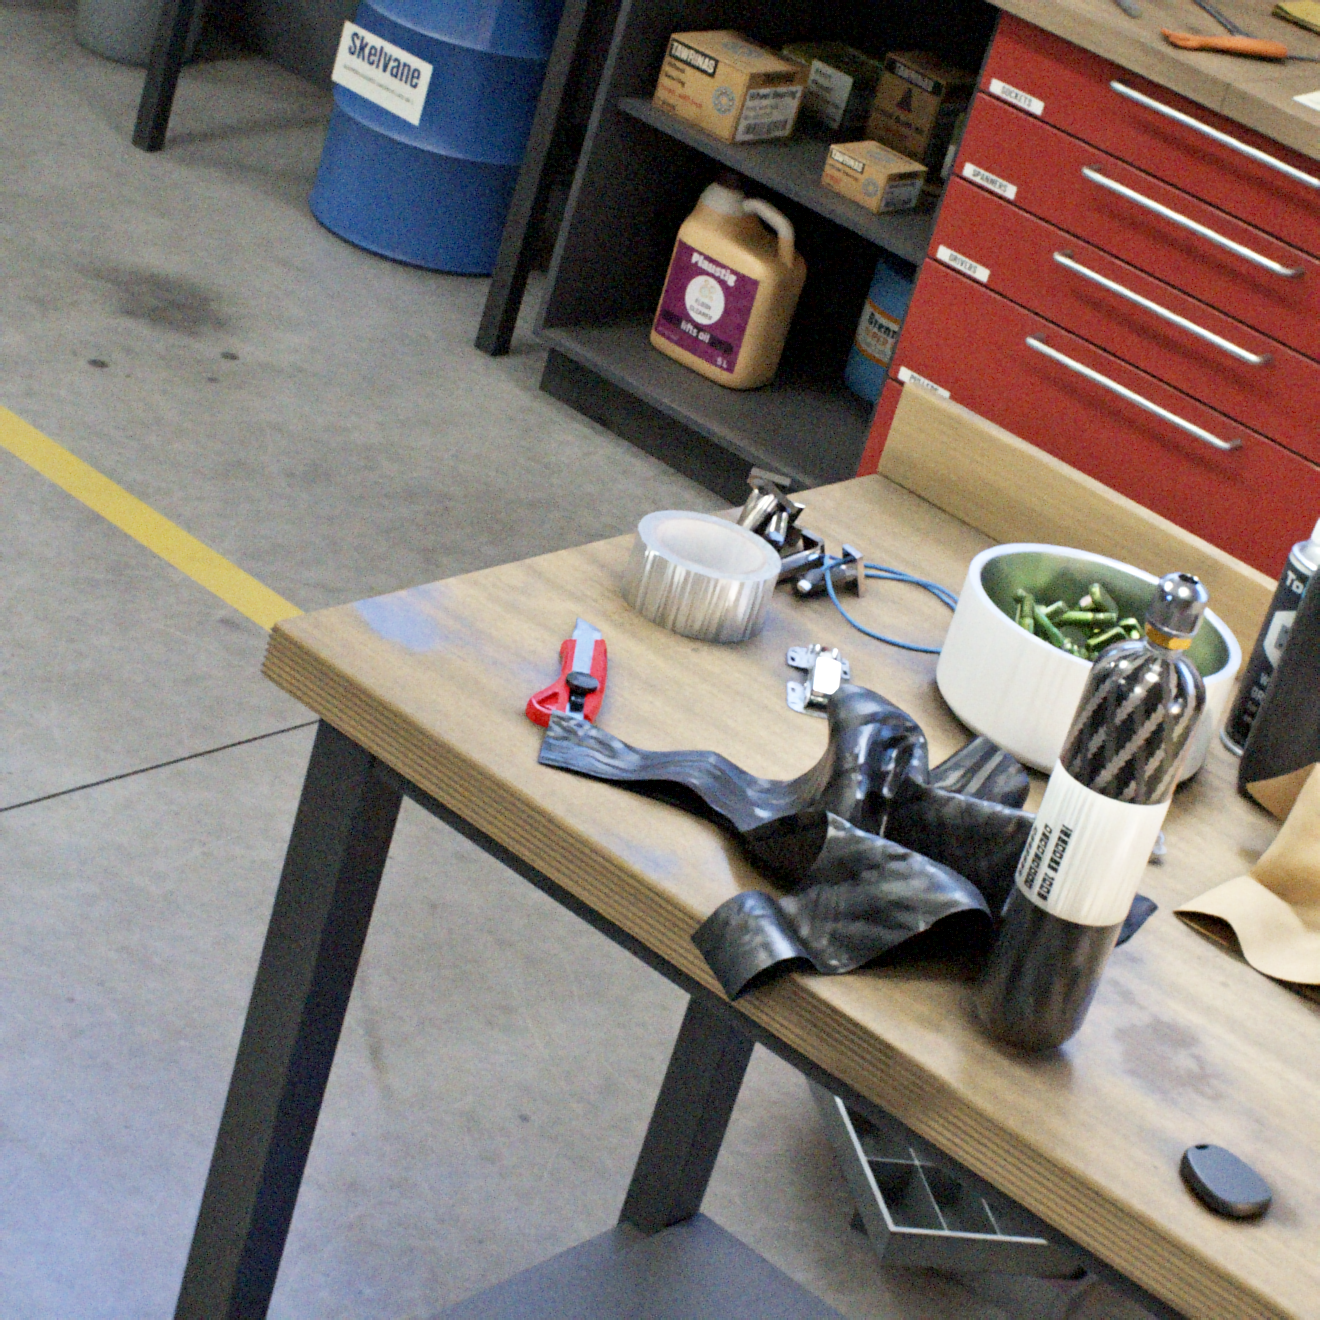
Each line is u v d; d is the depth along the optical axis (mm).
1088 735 1822
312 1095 2320
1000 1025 1894
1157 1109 1896
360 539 4347
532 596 2281
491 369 5006
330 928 2236
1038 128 4285
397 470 4577
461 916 3571
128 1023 3216
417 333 5056
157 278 4971
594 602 2300
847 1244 3216
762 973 1924
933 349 4452
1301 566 2309
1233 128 4104
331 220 5342
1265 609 2459
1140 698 1799
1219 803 2286
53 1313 2795
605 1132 3277
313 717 3878
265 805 3666
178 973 3320
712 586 2275
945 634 2415
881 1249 3098
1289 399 4124
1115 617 2333
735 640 2304
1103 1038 1953
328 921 2231
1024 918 1870
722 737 2169
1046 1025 1886
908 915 1927
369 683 2101
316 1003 2267
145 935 3365
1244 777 2299
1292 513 4150
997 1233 3115
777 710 2227
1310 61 4298
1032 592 2376
